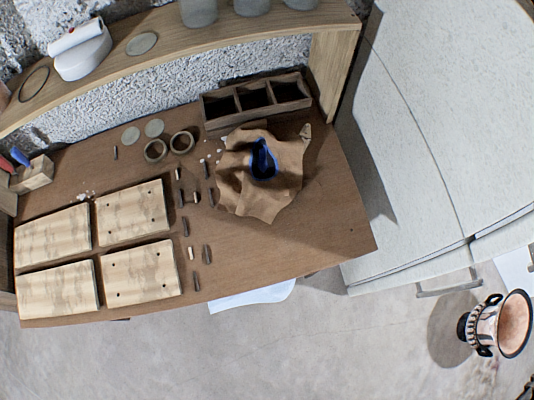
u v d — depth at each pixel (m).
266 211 0.771
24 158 0.692
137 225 0.748
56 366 1.311
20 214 0.768
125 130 0.868
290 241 0.758
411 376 1.352
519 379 1.230
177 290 0.695
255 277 0.727
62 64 0.441
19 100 0.463
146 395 1.312
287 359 1.415
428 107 0.565
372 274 1.115
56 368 1.306
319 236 0.763
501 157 0.382
